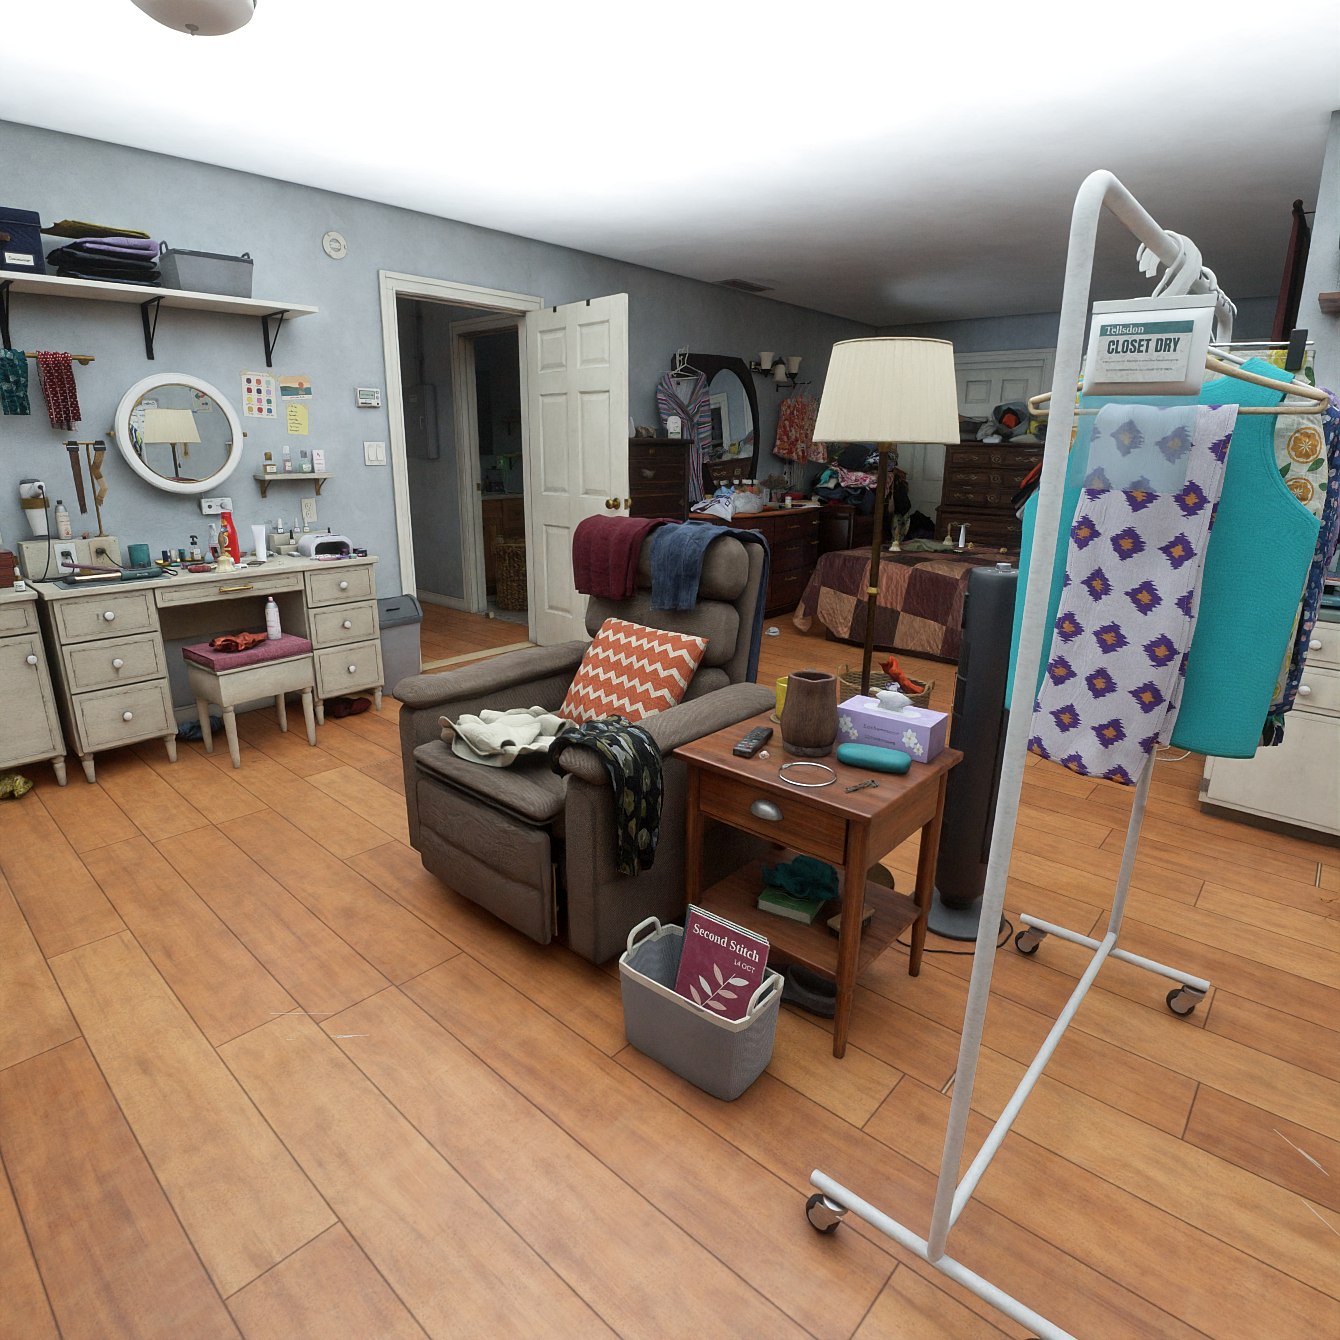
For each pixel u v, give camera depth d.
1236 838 2.634
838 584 5.161
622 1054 1.674
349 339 3.826
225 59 2.329
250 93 2.571
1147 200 3.550
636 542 2.232
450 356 5.645
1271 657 1.221
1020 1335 1.120
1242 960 1.987
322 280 3.673
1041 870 2.431
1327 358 2.666
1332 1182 1.353
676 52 2.315
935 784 1.756
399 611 4.027
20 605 2.692
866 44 2.243
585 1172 1.391
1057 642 1.350
